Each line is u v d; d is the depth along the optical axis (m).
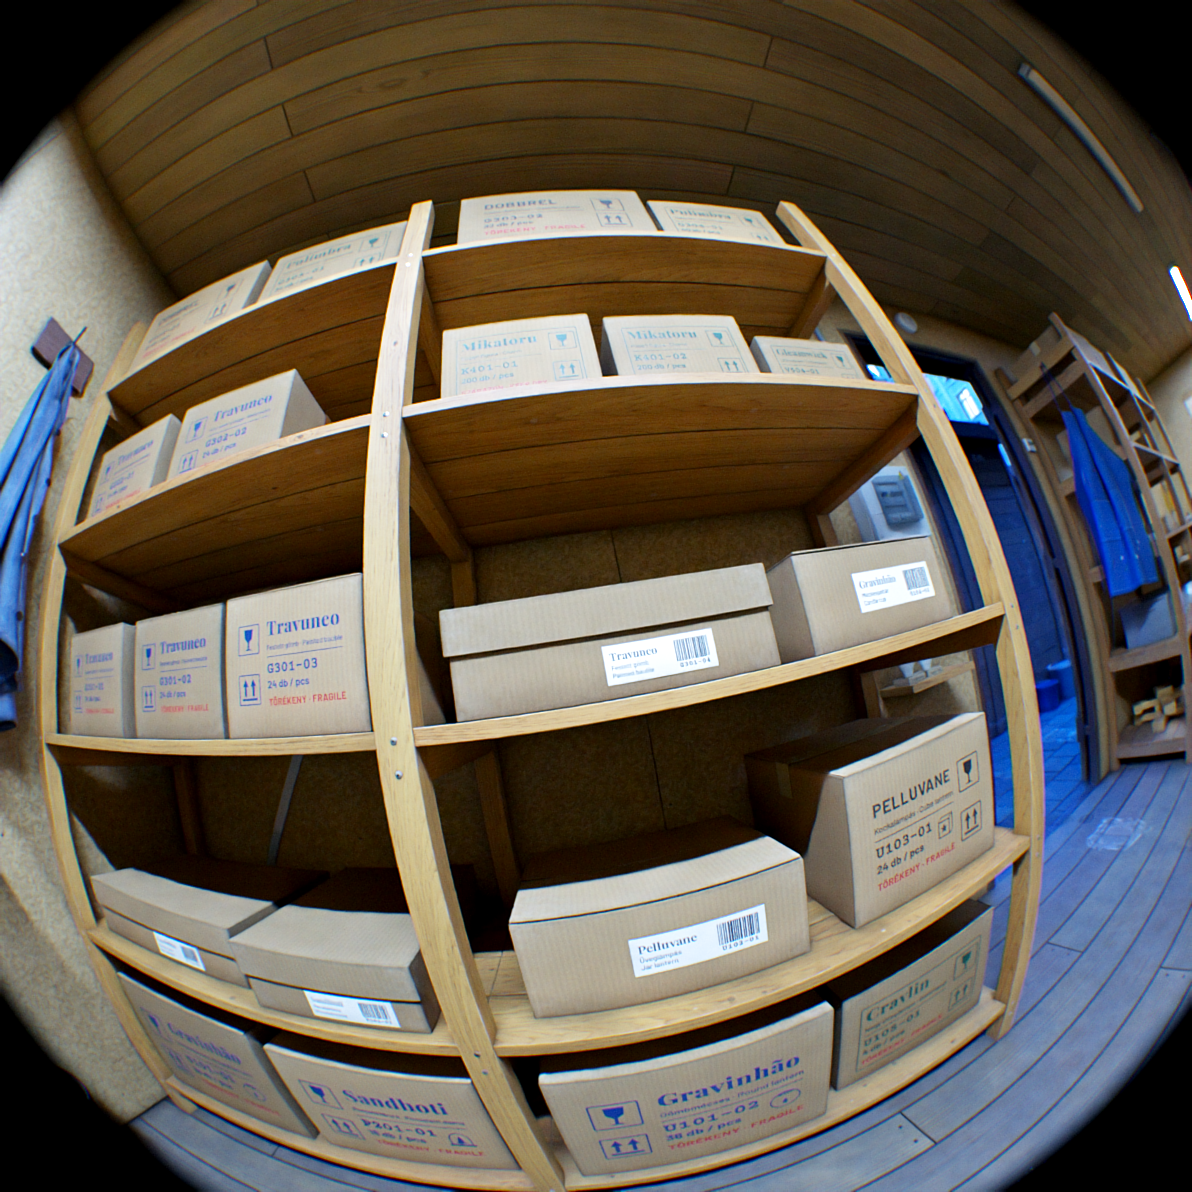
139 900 0.320
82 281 0.336
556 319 0.639
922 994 0.383
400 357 0.535
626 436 0.664
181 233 0.570
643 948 0.409
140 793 0.608
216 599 0.902
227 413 0.574
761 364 0.692
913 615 0.571
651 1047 0.374
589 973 0.397
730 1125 0.287
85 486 0.541
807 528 1.062
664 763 0.889
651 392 0.563
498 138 0.719
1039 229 0.751
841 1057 0.354
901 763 0.485
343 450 0.539
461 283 0.699
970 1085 0.203
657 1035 0.331
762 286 0.799
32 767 0.286
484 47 0.438
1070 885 0.558
